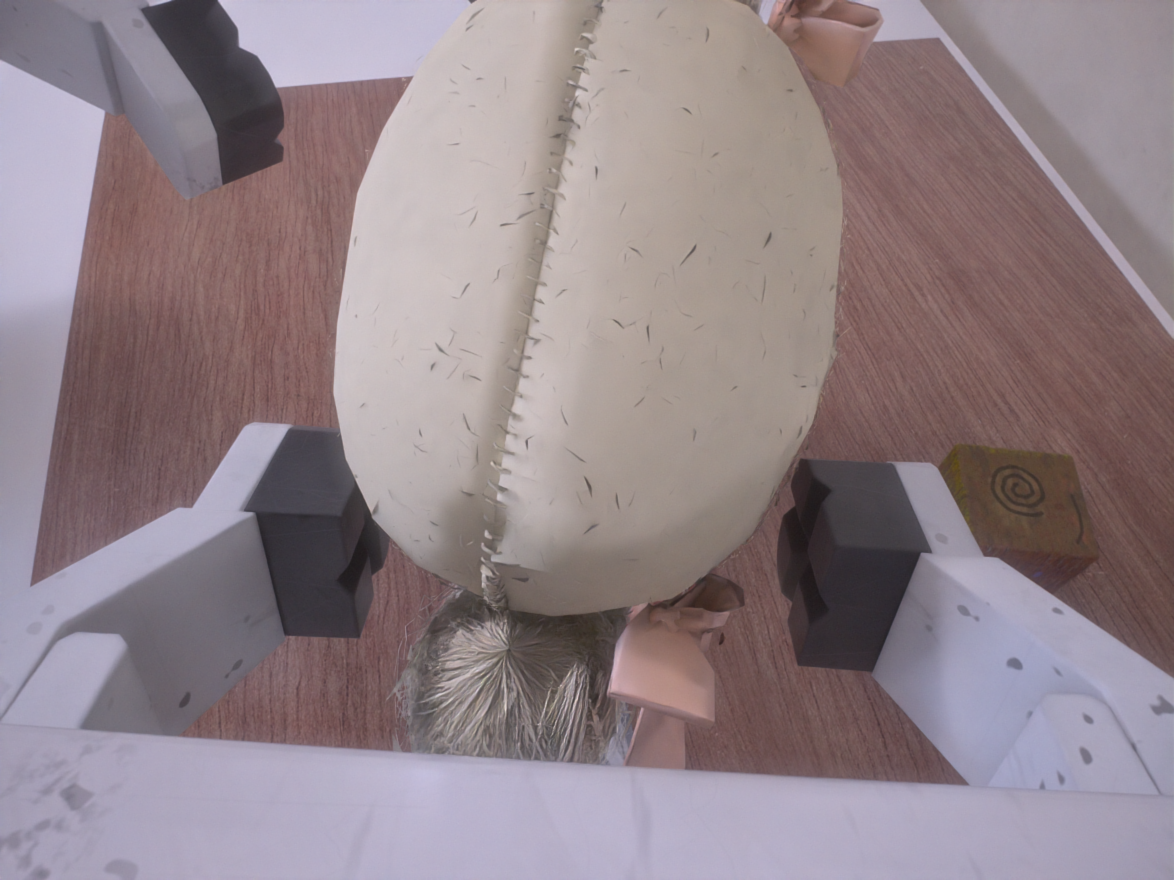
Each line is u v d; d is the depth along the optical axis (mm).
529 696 82
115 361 562
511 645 81
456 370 66
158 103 100
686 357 65
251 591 83
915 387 582
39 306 589
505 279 64
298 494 82
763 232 67
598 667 87
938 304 628
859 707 456
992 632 73
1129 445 564
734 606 82
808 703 456
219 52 105
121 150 681
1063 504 443
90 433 529
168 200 650
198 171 109
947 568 77
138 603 71
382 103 730
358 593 88
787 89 70
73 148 684
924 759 442
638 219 64
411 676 93
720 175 66
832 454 548
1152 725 62
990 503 441
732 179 66
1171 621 493
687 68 66
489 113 67
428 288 67
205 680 81
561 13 67
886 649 86
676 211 65
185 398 548
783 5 78
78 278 601
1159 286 729
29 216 638
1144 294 649
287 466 85
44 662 62
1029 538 431
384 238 71
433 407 67
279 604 87
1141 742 61
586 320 64
